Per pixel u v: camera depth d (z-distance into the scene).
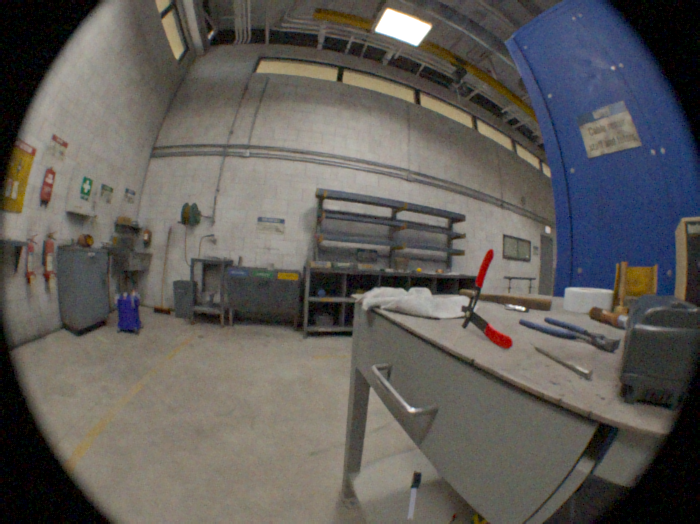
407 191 3.829
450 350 0.224
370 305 0.448
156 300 2.600
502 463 0.117
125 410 0.588
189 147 2.739
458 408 0.198
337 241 3.472
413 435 0.264
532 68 0.646
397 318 0.366
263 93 3.074
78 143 0.778
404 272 3.145
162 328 1.977
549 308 0.392
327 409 1.263
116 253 1.904
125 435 0.423
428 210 3.529
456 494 0.403
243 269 2.591
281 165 3.211
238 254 3.038
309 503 0.509
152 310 2.472
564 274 0.661
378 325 0.438
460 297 0.496
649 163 0.207
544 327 0.245
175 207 2.713
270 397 1.301
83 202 1.087
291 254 3.268
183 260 2.772
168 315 2.476
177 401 0.930
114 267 1.889
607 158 0.413
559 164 0.658
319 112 3.372
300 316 3.299
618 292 0.278
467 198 4.254
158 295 2.615
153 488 0.252
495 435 0.139
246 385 1.386
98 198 1.438
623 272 0.252
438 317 0.361
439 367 0.245
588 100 0.410
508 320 0.342
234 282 2.576
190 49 2.240
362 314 0.535
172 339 1.791
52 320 0.584
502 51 2.151
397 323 0.352
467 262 4.226
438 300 0.402
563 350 0.170
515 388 0.140
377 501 0.420
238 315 3.025
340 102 3.477
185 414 0.849
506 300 0.508
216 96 2.816
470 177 4.300
